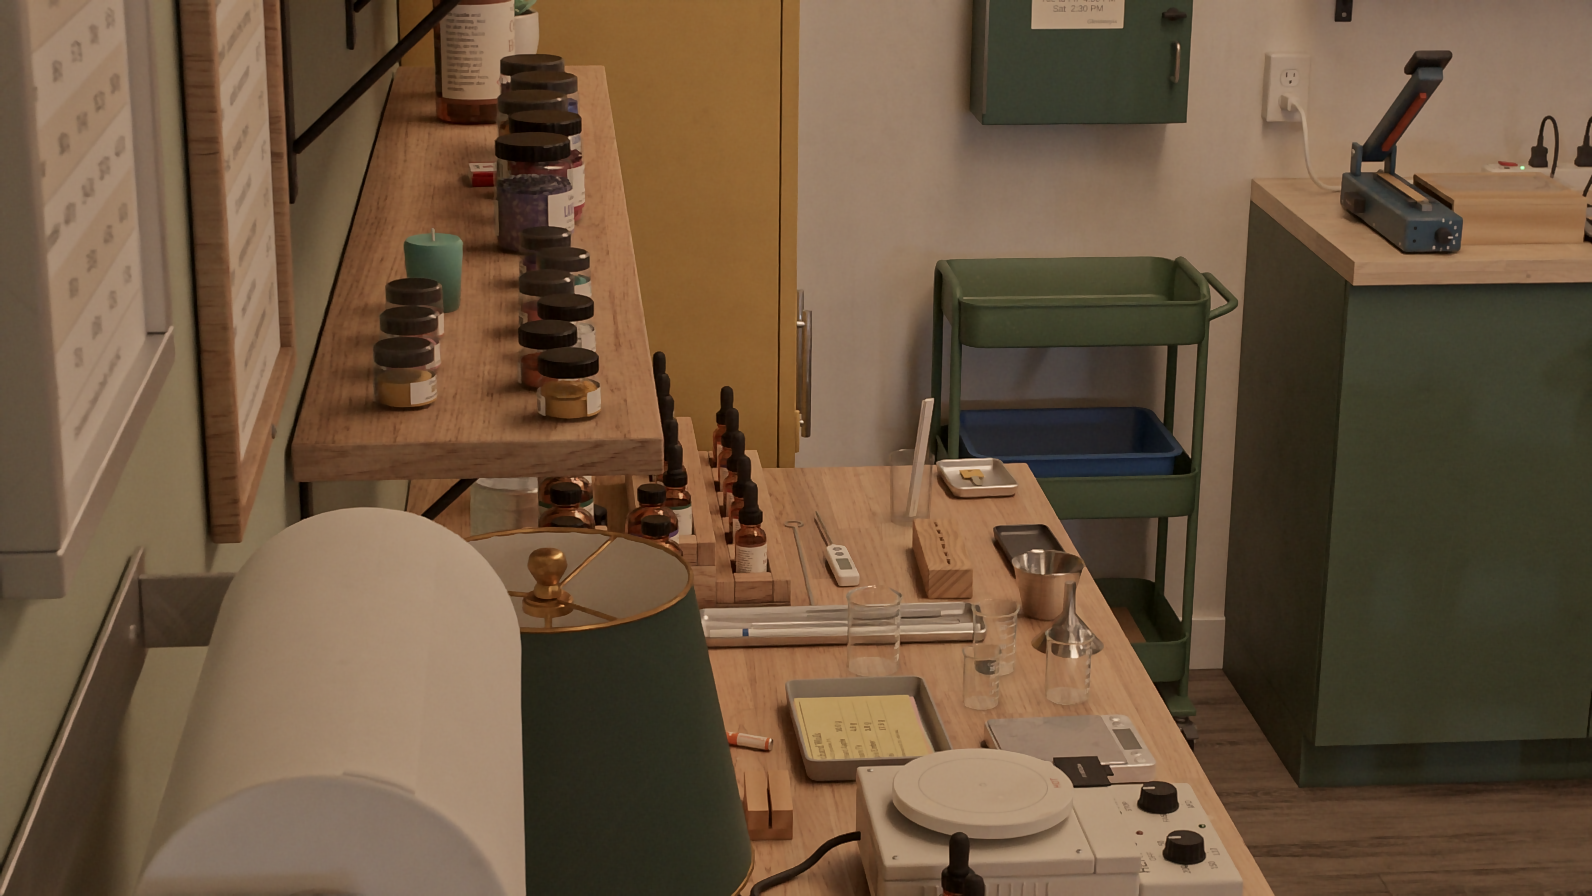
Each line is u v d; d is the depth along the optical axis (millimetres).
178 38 1135
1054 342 4221
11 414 722
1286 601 4381
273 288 1431
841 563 2672
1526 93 4549
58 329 779
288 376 1426
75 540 756
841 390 4594
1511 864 4076
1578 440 4123
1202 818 2032
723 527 2703
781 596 2564
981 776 2001
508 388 1670
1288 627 4372
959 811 1943
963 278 4485
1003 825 1924
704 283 3024
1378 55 4504
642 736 1393
